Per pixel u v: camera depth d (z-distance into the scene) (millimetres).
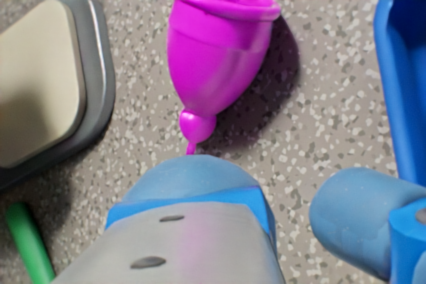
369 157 211
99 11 308
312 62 229
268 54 243
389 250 107
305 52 232
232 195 64
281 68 238
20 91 328
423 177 179
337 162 219
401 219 106
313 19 231
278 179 234
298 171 229
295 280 225
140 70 289
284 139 234
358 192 115
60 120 303
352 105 217
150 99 283
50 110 309
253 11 209
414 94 190
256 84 245
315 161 225
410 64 194
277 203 233
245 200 63
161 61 281
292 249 227
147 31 289
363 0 218
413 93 189
